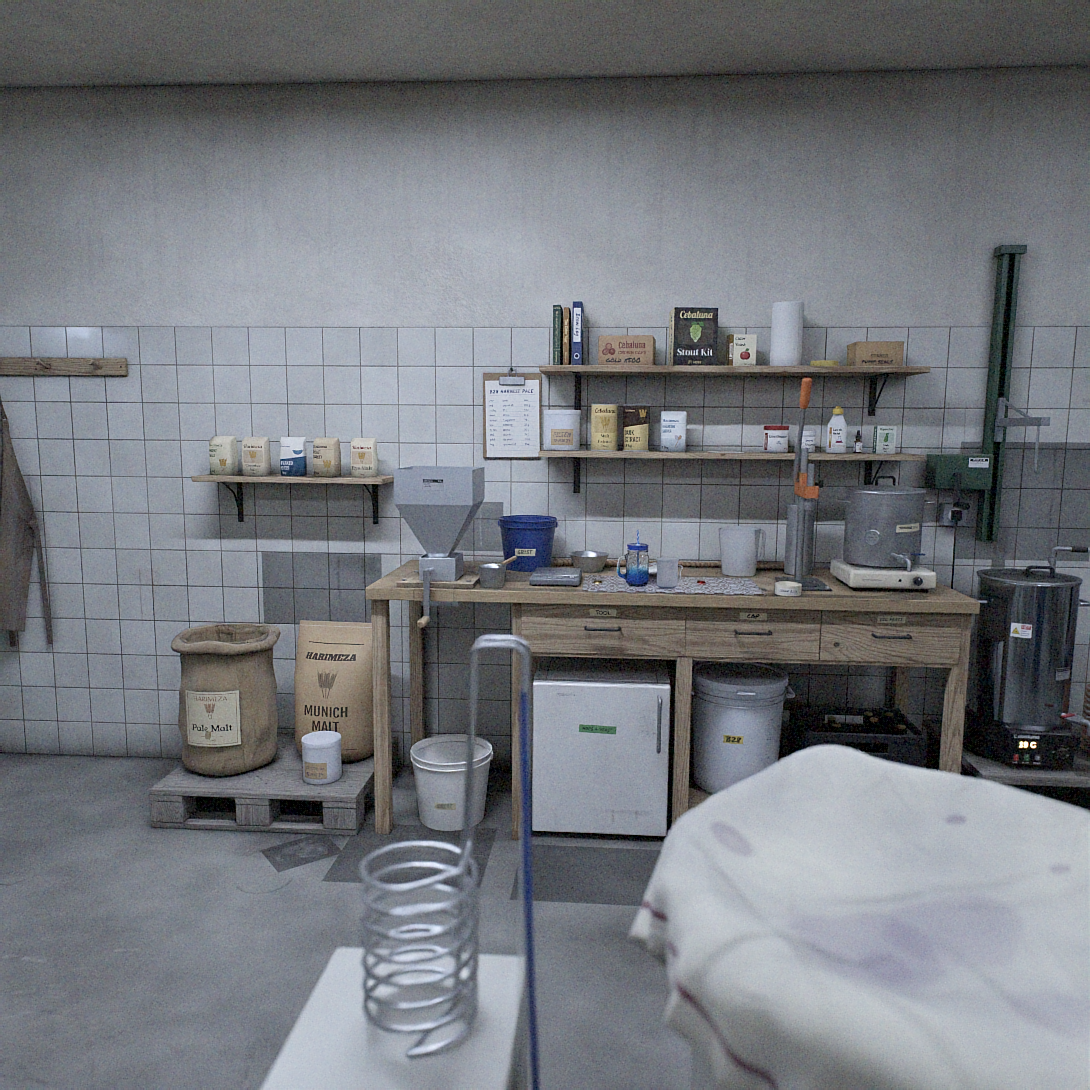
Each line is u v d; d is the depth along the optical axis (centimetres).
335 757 306.4
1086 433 320.9
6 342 346.7
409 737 356.3
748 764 294.7
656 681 291.2
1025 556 328.3
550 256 327.0
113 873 271.6
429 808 301.1
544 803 294.6
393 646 351.6
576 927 243.7
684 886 106.7
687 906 102.8
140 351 343.1
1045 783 278.9
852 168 315.0
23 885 264.4
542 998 213.4
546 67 308.5
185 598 355.4
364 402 339.2
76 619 360.2
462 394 335.9
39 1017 206.0
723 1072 92.1
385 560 347.1
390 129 325.2
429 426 338.6
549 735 291.2
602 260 325.8
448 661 350.7
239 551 351.1
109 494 351.9
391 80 321.4
